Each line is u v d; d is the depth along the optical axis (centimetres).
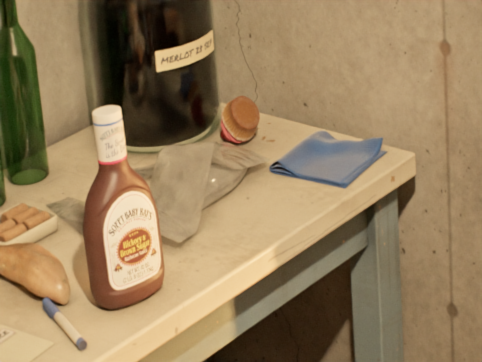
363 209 232.8
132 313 202.2
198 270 211.7
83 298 207.4
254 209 228.1
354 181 233.7
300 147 242.7
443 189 246.4
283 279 227.6
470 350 252.4
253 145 250.7
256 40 266.8
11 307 207.1
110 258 199.9
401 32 243.0
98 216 198.5
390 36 244.9
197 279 209.2
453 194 245.2
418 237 253.3
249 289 221.5
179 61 246.6
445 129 242.4
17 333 200.0
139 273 202.6
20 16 251.4
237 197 232.6
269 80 267.4
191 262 214.1
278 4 260.5
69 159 253.1
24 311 205.7
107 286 200.8
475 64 234.4
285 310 282.1
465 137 240.0
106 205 198.3
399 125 249.1
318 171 237.1
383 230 242.9
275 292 226.6
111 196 198.5
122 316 201.7
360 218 240.8
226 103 277.0
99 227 198.6
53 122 261.2
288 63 262.9
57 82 260.4
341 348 274.4
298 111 264.6
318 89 259.7
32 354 194.5
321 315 275.6
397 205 245.0
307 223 222.3
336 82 256.2
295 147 242.9
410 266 256.5
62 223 230.3
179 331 203.5
